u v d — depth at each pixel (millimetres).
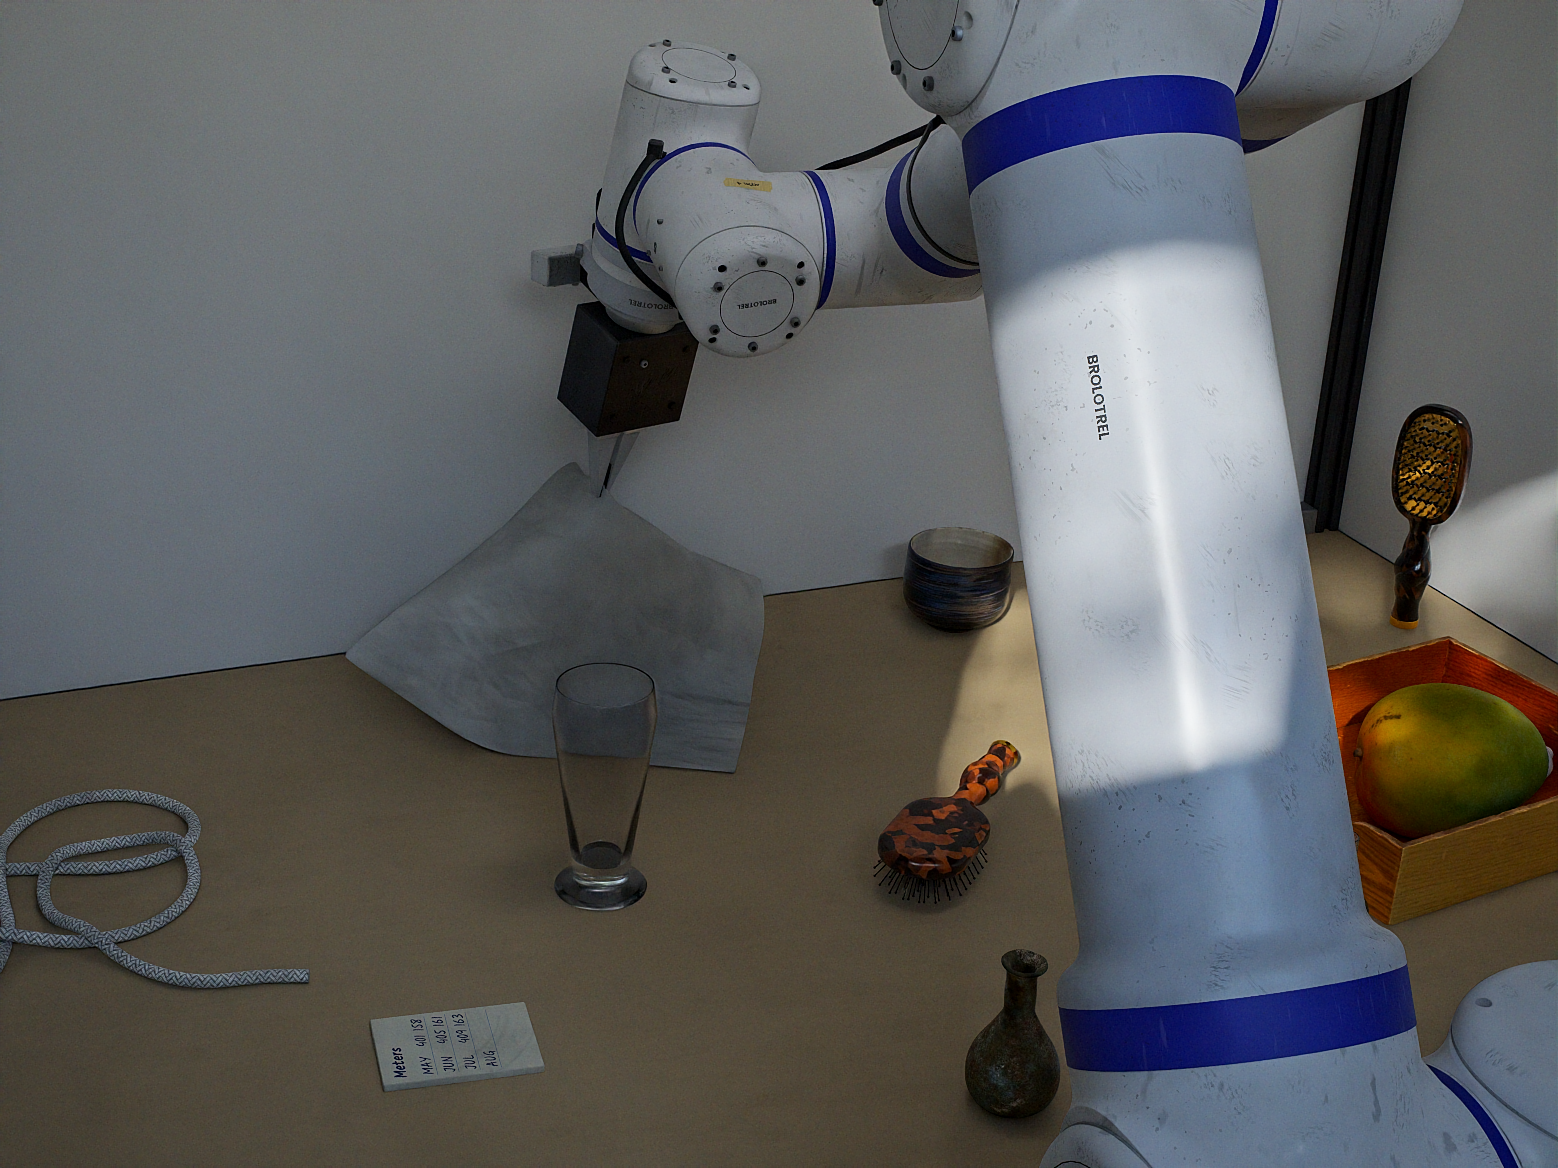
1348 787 1913
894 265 1622
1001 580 2137
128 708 1943
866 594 2238
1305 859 999
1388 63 1115
